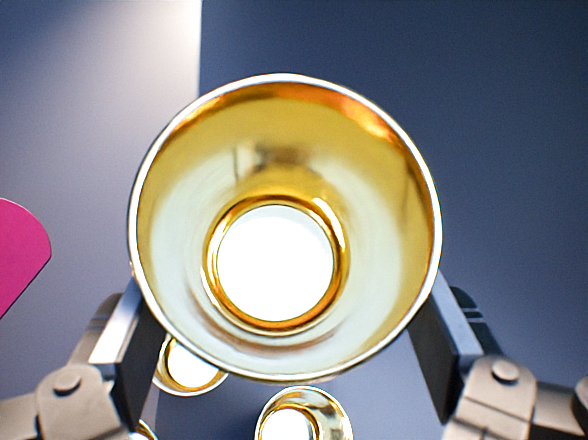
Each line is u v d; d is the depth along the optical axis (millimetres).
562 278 607
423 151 651
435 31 744
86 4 661
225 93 130
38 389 96
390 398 516
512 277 596
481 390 96
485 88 713
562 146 692
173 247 162
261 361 132
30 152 564
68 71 615
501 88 718
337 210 207
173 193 150
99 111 599
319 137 162
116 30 652
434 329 119
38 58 616
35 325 491
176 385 480
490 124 688
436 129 669
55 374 100
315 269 218
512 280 595
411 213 141
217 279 213
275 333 203
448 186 635
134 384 114
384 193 158
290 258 218
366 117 136
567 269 613
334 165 177
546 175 667
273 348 170
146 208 129
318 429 481
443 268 587
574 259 620
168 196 146
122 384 107
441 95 695
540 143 688
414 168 132
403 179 141
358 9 737
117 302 130
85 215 544
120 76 624
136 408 115
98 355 106
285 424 485
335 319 188
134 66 633
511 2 796
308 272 218
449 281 581
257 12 703
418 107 680
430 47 729
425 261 128
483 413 91
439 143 661
